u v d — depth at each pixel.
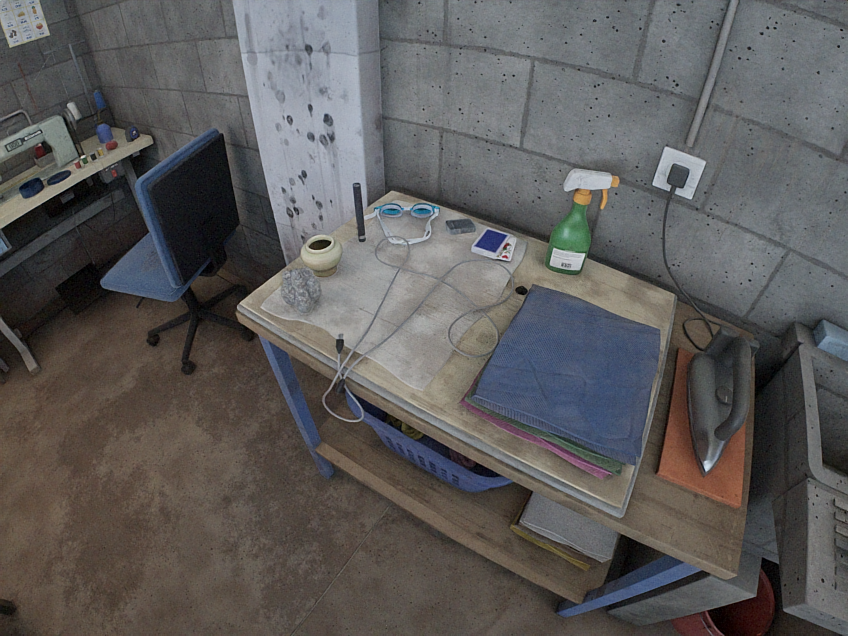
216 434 1.424
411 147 0.995
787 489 0.505
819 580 0.351
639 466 0.552
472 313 0.740
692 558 0.453
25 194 1.262
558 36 0.648
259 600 1.029
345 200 1.129
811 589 0.345
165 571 1.050
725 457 0.540
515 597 1.064
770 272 0.679
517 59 0.719
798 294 0.663
